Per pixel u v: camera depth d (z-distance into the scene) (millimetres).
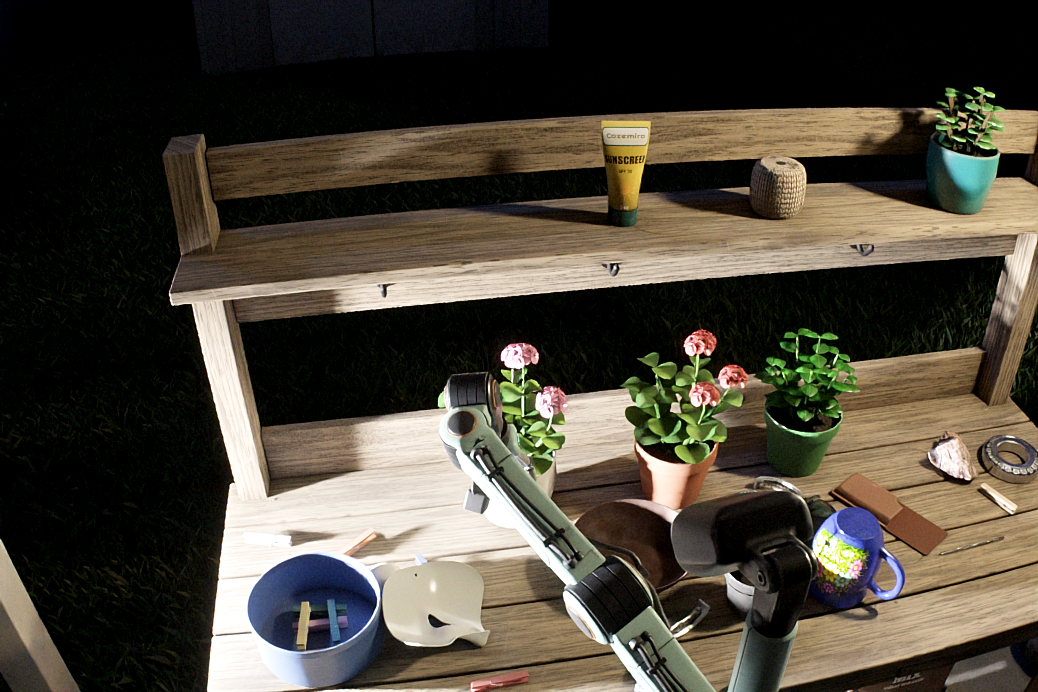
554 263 1123
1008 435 1437
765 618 516
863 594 1174
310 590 1213
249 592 1217
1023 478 1352
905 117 1248
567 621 1174
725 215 1210
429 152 1173
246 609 1095
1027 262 1384
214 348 1223
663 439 1261
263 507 1364
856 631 1135
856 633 1133
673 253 1142
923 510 1324
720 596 1201
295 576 1188
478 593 1207
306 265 1105
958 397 1566
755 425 1516
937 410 1536
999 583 1185
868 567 1123
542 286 1311
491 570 1254
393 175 1182
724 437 1296
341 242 1156
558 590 1221
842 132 1248
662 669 777
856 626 1143
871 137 1259
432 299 1293
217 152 1123
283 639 1139
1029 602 1148
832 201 1252
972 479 1377
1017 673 1987
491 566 1260
